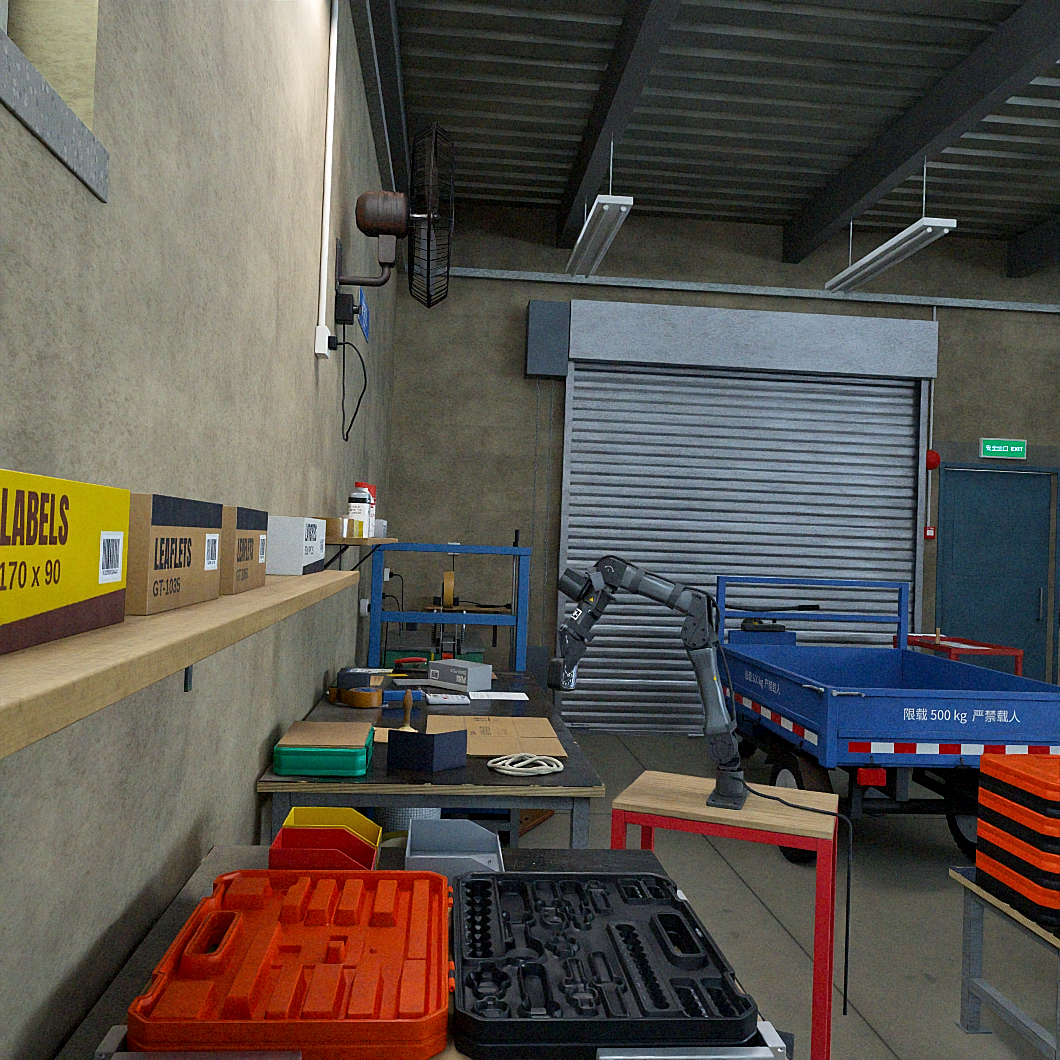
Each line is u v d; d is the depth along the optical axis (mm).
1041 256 6622
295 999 1021
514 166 5989
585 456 6707
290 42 2199
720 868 3950
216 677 1715
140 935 1323
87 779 1098
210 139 1528
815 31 4309
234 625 682
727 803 2015
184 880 1548
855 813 3808
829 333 6700
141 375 1234
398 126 4976
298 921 1254
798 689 3872
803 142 5480
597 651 6655
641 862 1649
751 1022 1006
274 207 2085
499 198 6579
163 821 1414
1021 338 7037
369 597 5241
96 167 1037
